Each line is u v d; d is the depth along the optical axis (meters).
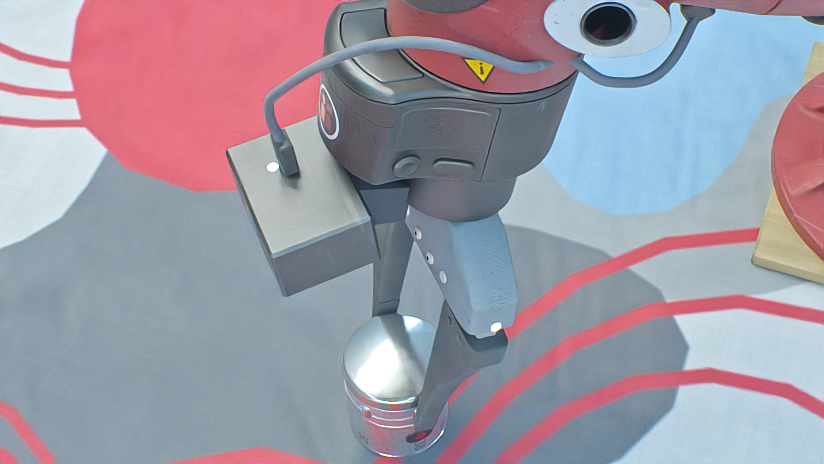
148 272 0.805
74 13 0.945
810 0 0.470
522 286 0.792
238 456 0.728
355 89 0.502
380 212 0.573
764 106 0.874
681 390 0.746
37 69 0.912
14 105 0.892
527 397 0.746
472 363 0.591
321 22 0.933
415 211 0.606
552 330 0.772
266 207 0.550
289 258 0.539
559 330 0.772
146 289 0.798
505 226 0.820
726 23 0.922
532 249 0.808
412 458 0.725
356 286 0.795
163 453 0.730
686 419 0.735
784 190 0.804
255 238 0.819
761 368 0.753
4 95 0.898
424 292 0.791
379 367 0.682
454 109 0.509
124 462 0.728
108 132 0.875
